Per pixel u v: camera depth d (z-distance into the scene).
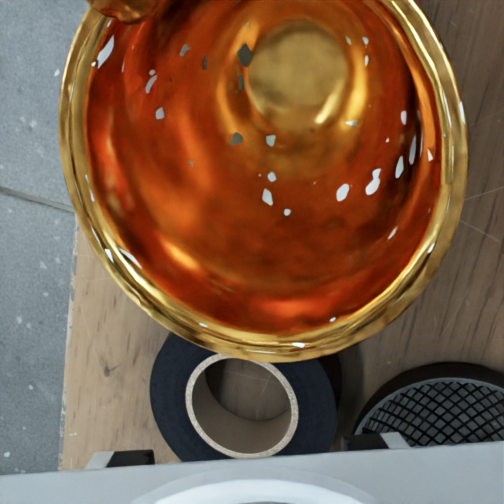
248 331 0.192
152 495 0.095
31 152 1.142
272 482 0.092
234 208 0.226
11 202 1.181
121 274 0.189
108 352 0.324
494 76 0.252
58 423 1.333
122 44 0.176
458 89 0.157
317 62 0.237
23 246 1.208
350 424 0.315
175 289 0.194
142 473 0.146
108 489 0.139
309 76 0.239
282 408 0.319
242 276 0.204
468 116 0.259
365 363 0.303
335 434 0.318
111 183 0.189
